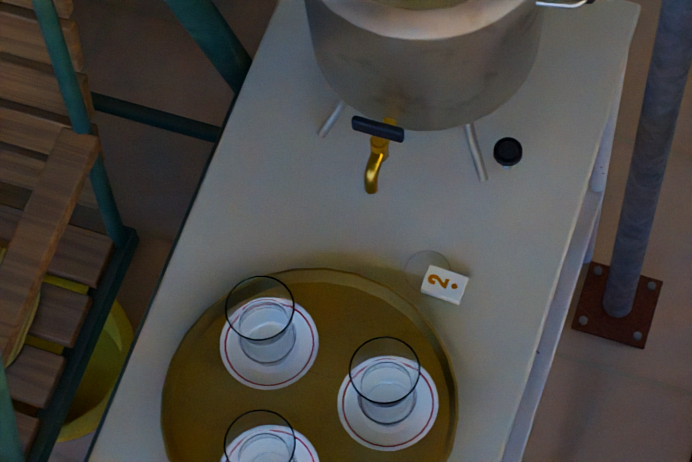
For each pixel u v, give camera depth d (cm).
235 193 164.8
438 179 164.0
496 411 153.8
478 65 145.0
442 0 136.1
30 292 154.3
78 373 176.3
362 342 157.1
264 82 169.8
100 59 242.8
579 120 165.8
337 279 159.3
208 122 237.3
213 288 160.7
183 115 238.0
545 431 215.2
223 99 238.7
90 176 168.1
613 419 215.3
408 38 139.3
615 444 213.9
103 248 179.3
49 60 159.7
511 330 157.0
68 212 158.1
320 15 144.5
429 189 163.7
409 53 141.4
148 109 221.4
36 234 156.5
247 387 156.0
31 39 157.9
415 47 140.4
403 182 164.1
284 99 168.9
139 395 156.6
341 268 160.7
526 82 167.9
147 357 158.2
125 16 245.6
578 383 217.6
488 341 156.7
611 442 214.0
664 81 165.7
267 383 155.0
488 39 141.7
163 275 176.0
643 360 218.4
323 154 166.0
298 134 167.1
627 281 209.8
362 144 166.2
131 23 245.0
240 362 156.3
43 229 156.7
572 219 161.4
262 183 165.1
